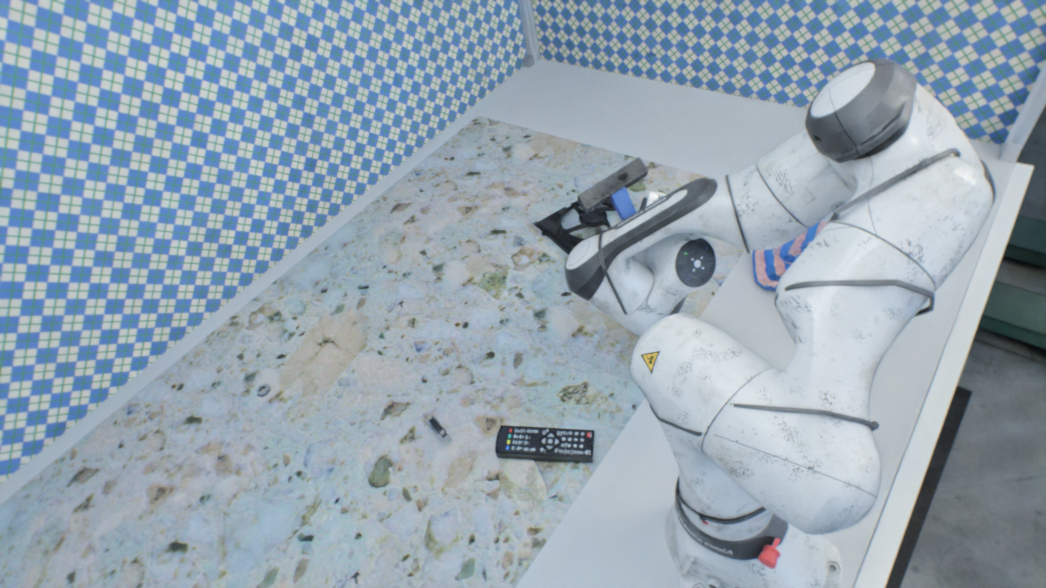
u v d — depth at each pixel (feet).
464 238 4.373
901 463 2.747
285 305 4.223
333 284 4.284
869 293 1.643
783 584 2.266
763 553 2.192
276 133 4.187
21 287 3.313
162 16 3.379
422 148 5.331
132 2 3.243
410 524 2.954
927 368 3.033
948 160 1.668
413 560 2.830
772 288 3.520
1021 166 3.888
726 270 3.714
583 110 5.284
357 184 4.921
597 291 2.776
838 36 4.214
